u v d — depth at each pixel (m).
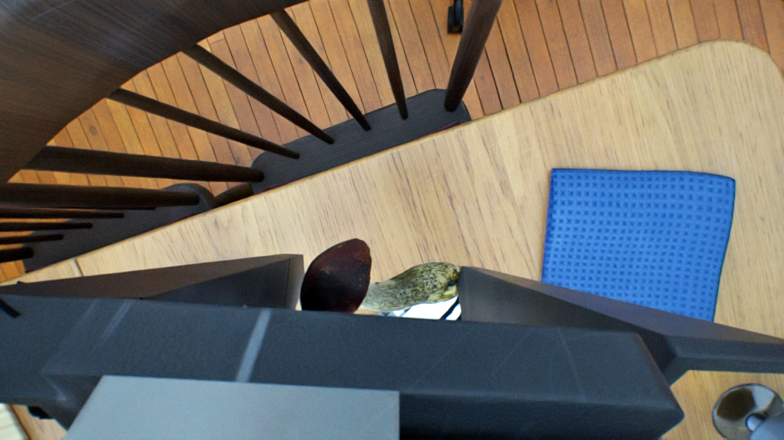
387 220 0.318
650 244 0.296
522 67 0.993
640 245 0.296
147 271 0.063
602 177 0.292
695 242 0.294
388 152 0.310
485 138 0.302
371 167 0.312
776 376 0.312
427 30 0.997
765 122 0.284
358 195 0.317
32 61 0.213
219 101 1.068
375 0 0.268
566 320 0.062
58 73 0.230
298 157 0.616
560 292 0.075
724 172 0.292
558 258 0.303
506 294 0.090
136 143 1.105
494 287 0.099
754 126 0.285
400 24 1.000
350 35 1.014
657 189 0.290
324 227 0.323
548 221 0.302
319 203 0.320
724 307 0.307
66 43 0.214
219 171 0.507
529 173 0.303
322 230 0.324
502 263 0.316
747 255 0.300
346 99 0.448
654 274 0.301
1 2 0.182
